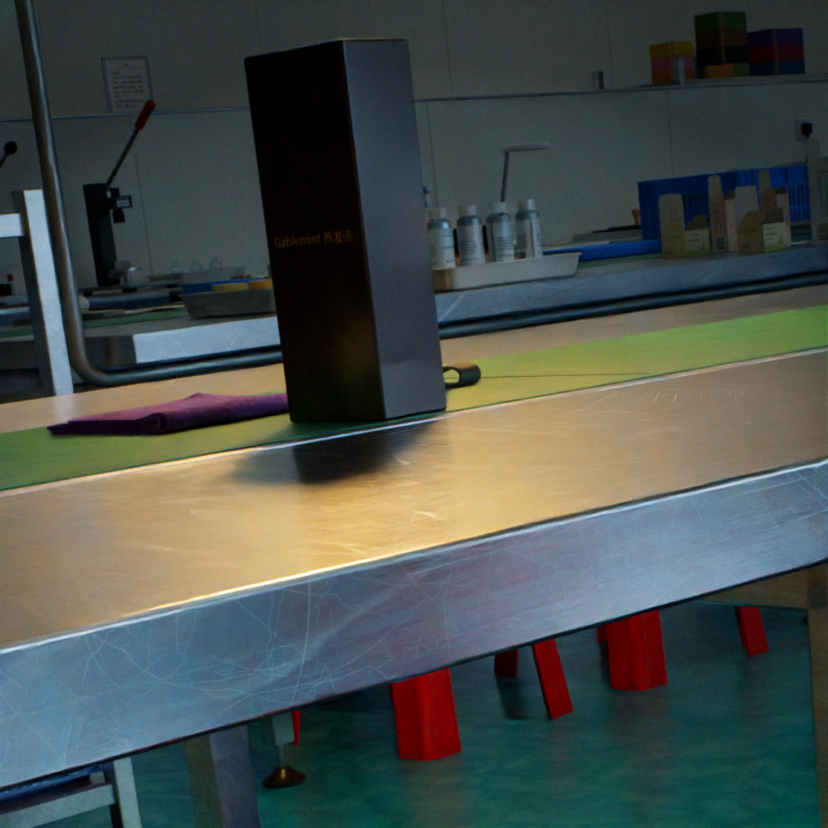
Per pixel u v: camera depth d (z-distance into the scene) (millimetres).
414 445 1013
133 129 6091
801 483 808
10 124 5830
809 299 2002
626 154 7428
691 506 768
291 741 3297
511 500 779
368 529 740
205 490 911
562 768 3240
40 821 2809
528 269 3426
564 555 728
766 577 802
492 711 3664
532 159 7135
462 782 3217
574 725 3505
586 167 7308
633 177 7466
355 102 1094
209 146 6271
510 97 7032
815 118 8073
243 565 686
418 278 1142
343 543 713
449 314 3244
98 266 5883
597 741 3384
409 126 1124
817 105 8071
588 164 7312
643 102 7448
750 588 1197
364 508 798
